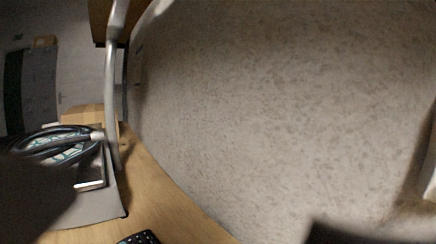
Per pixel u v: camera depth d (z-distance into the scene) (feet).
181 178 1.130
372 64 0.234
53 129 0.826
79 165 0.542
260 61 0.521
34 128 3.329
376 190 0.236
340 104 0.332
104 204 0.535
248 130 0.602
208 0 0.686
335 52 0.316
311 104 0.403
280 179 0.506
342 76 0.315
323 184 0.381
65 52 3.385
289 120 0.466
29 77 2.674
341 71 0.315
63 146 0.581
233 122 0.659
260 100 0.545
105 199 0.539
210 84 0.748
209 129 0.791
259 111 0.553
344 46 0.290
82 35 3.692
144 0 1.003
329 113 0.362
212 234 0.661
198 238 0.626
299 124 0.440
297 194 0.453
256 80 0.546
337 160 0.348
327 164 0.373
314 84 0.387
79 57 3.919
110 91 0.896
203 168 0.875
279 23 0.432
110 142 0.970
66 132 0.907
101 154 0.715
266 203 0.558
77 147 0.695
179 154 1.097
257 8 0.482
